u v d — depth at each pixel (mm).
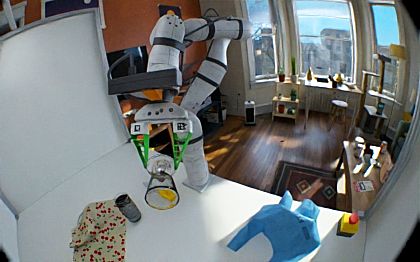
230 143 2249
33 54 500
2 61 318
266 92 2829
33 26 420
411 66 674
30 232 356
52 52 606
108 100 1013
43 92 621
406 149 164
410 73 733
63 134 773
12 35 314
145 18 1642
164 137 1843
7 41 303
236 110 3029
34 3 527
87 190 710
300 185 1332
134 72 238
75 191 699
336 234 321
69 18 616
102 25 1243
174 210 584
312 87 1889
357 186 680
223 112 2855
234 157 1954
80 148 883
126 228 506
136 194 680
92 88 898
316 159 1593
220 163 1895
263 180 1525
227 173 1721
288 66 2671
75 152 854
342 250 259
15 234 276
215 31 417
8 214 320
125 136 1174
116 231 485
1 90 360
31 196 555
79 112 851
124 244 436
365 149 886
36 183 603
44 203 577
